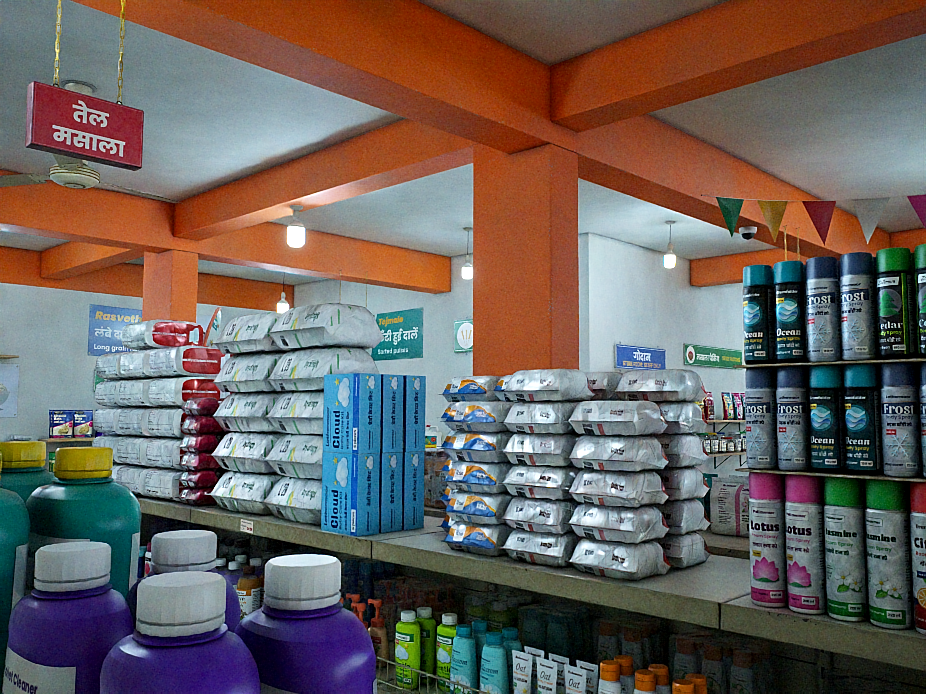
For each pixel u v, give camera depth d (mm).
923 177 5100
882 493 1186
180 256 5821
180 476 2669
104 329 7996
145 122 4186
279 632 356
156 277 5928
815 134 4318
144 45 3301
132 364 2940
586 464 1568
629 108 3294
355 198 5663
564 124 3481
